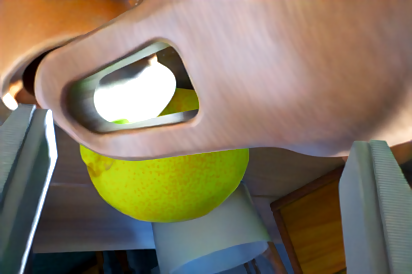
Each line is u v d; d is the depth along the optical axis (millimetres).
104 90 228
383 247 69
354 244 74
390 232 69
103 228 558
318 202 618
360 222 73
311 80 140
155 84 237
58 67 196
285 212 640
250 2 144
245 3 145
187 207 329
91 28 211
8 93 228
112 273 3526
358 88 137
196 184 321
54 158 84
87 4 217
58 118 202
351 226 76
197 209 336
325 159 575
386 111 139
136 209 325
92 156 316
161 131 186
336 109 142
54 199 461
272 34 142
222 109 168
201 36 161
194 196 324
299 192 633
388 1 128
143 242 639
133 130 192
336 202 606
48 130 79
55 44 209
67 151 395
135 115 240
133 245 638
